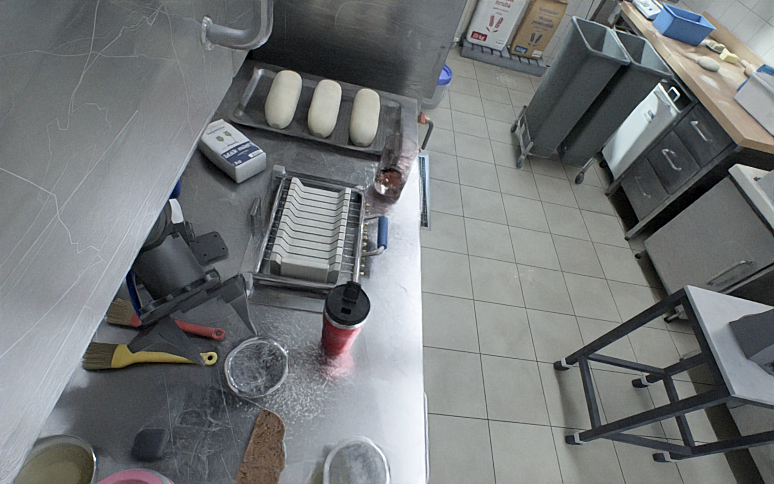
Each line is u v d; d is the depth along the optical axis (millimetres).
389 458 678
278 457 630
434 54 1429
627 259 2498
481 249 2250
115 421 619
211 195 936
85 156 148
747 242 1847
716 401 1106
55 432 593
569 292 2205
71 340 159
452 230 2289
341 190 1013
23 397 137
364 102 1199
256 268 806
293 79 1192
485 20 3549
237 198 949
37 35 116
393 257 951
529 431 1662
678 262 2187
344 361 764
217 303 776
